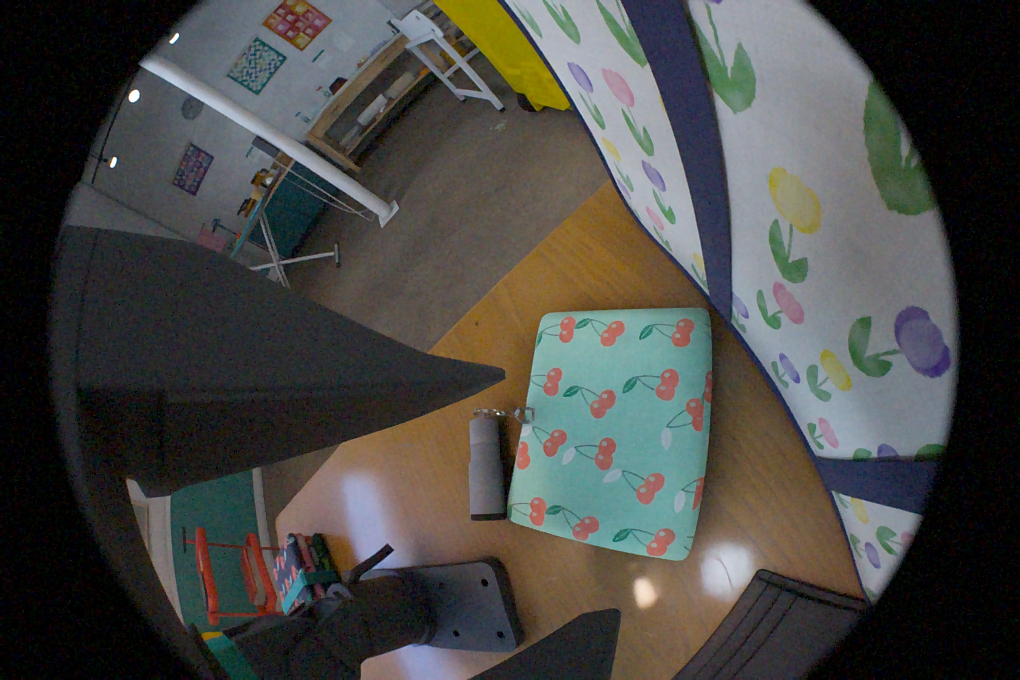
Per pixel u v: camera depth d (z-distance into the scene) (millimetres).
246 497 2079
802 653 52
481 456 192
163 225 2725
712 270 117
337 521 288
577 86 102
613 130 108
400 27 1497
